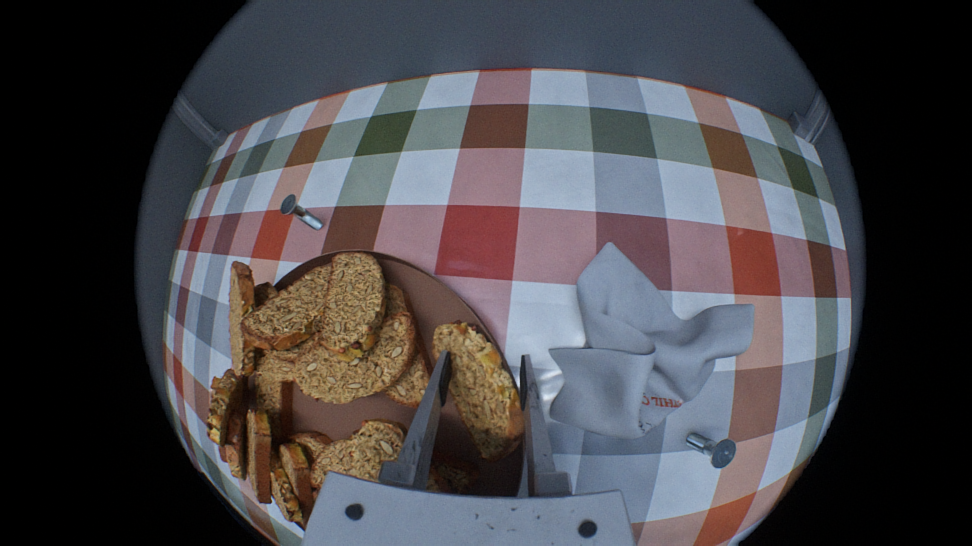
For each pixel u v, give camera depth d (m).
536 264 0.232
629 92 0.278
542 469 0.107
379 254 0.236
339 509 0.068
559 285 0.225
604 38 0.247
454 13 0.237
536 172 0.258
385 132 0.301
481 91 0.301
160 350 0.264
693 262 0.215
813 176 0.217
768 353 0.179
